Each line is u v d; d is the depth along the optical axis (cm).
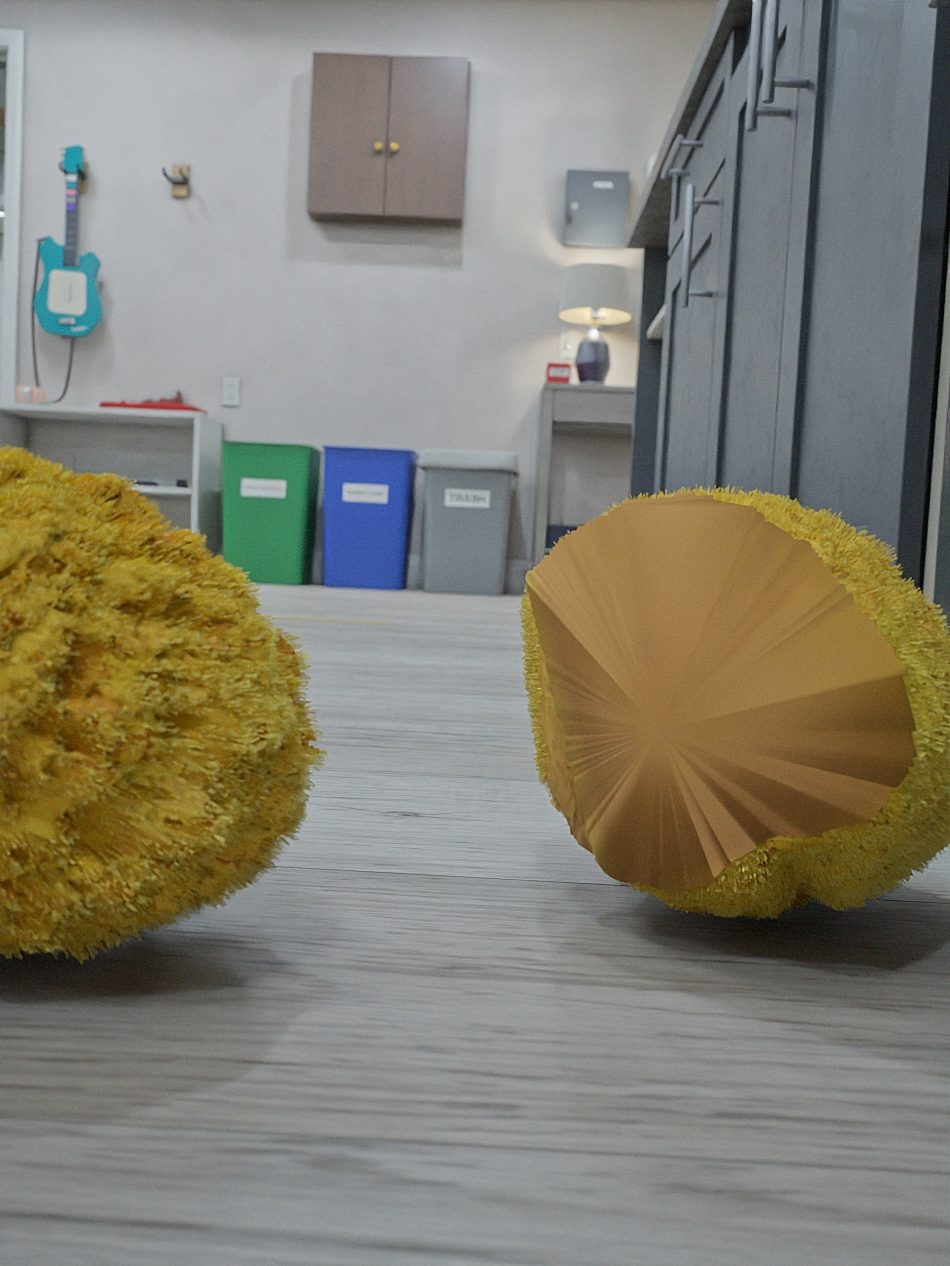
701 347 171.9
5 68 489.4
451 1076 26.8
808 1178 23.0
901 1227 21.4
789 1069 28.1
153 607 29.7
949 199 155.7
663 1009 31.5
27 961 32.7
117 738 27.6
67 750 27.4
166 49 444.5
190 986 31.5
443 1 441.2
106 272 450.4
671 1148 23.9
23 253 450.6
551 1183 22.4
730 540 36.0
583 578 39.6
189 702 28.7
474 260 447.2
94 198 448.7
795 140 117.3
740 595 35.5
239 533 419.5
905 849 33.9
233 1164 22.5
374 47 442.9
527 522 453.1
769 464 121.4
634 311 447.1
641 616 37.8
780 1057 28.8
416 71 431.8
